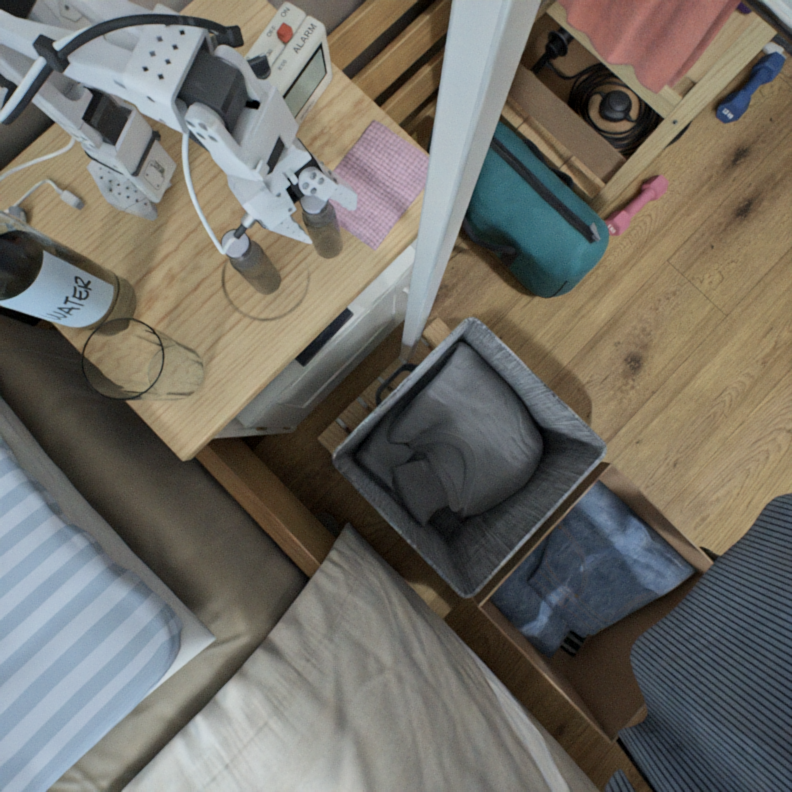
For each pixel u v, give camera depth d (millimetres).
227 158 285
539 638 792
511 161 827
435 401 760
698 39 523
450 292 1043
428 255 359
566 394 1022
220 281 479
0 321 524
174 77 245
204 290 478
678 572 765
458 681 594
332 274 480
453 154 224
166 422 465
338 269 481
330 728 432
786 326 1038
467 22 156
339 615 533
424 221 314
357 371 1025
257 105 296
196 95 252
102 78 255
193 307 476
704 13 496
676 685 501
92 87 356
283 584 577
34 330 580
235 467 667
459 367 755
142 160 402
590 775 948
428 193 277
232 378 470
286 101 441
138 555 466
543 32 959
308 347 652
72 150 492
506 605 800
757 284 1047
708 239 1057
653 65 579
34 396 488
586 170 934
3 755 339
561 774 618
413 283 452
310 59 438
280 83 424
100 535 417
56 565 368
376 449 791
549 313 1039
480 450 753
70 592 366
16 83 302
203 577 474
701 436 1014
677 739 502
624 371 1027
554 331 1035
